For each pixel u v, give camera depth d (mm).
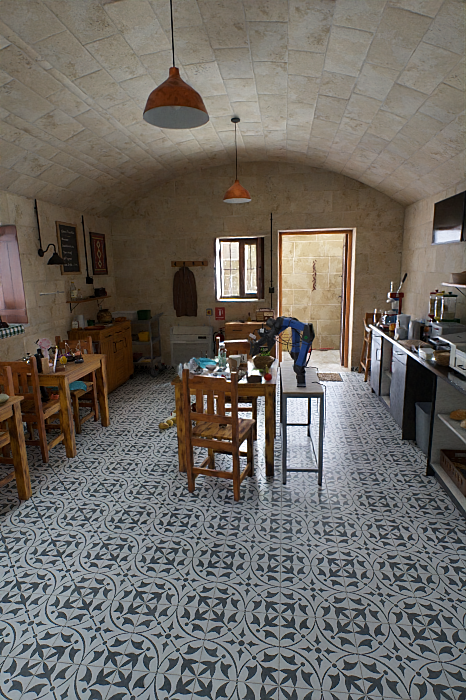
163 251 6059
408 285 5352
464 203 3488
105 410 4135
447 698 1511
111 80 2936
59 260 4288
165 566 2208
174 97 1682
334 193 5603
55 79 2739
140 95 3248
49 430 4053
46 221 4444
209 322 6177
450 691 1535
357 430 3949
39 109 2999
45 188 4182
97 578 2133
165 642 1761
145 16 2311
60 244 4677
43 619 1890
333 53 2612
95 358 3920
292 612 1899
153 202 5929
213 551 2316
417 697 1516
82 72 2750
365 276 5779
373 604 1933
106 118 3485
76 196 4772
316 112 3638
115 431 4052
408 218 5363
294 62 2815
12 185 3777
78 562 2252
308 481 3041
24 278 4074
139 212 5983
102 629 1831
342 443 3671
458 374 2653
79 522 2608
